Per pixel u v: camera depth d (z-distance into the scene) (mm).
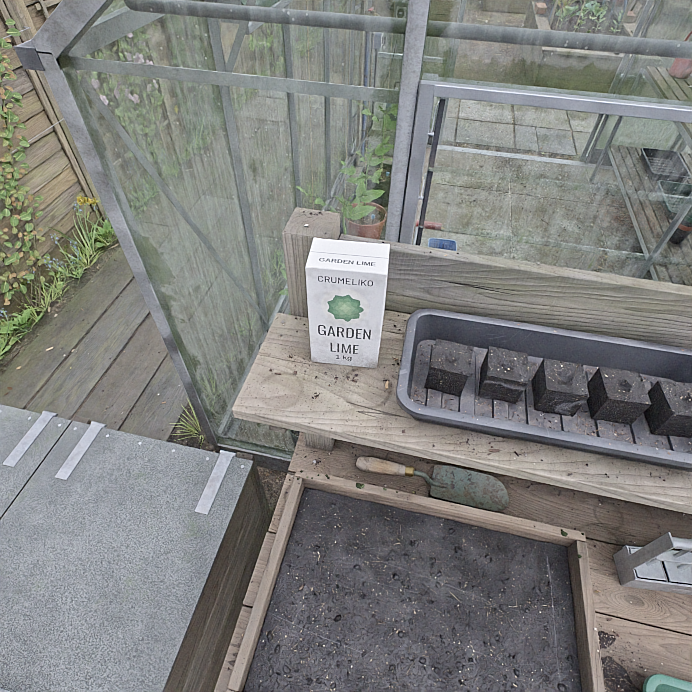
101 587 918
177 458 1111
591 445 463
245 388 555
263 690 615
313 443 928
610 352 568
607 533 836
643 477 486
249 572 1309
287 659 640
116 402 2017
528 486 892
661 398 507
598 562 802
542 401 522
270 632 660
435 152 725
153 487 1060
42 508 1022
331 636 660
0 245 2112
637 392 503
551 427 524
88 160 876
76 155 2531
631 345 555
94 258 2692
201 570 943
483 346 601
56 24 698
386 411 536
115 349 2224
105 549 967
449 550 745
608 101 610
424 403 543
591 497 882
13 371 2121
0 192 2067
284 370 575
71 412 1978
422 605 690
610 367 582
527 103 632
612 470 491
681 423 496
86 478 1072
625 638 726
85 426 1165
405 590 700
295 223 551
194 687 1009
